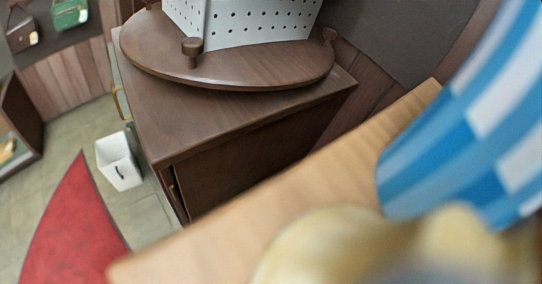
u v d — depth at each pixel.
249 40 0.279
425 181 0.067
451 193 0.055
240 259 0.067
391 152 0.095
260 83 0.239
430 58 0.256
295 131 0.410
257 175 0.490
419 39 0.256
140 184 0.915
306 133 0.465
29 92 0.696
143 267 0.057
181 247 0.064
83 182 0.821
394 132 0.130
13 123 0.514
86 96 1.064
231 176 0.392
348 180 0.097
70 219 0.701
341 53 0.410
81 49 0.817
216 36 0.241
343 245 0.052
